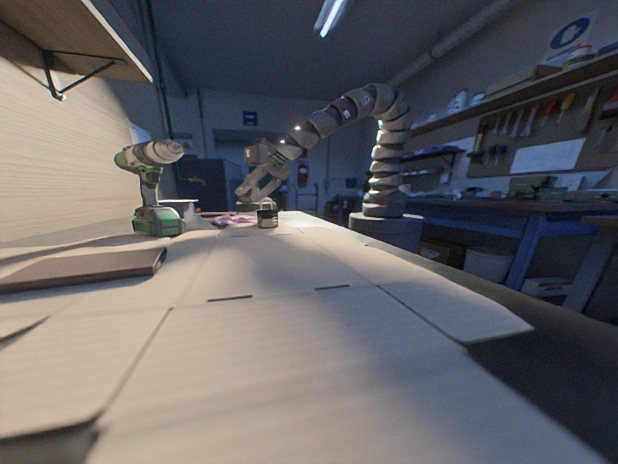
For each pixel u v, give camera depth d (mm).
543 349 113
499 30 1479
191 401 83
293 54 1999
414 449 67
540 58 1290
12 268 227
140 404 82
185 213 667
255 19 1595
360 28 1682
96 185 606
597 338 122
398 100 600
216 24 1642
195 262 247
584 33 1119
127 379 93
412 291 175
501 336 122
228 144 5317
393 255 275
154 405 81
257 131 2967
